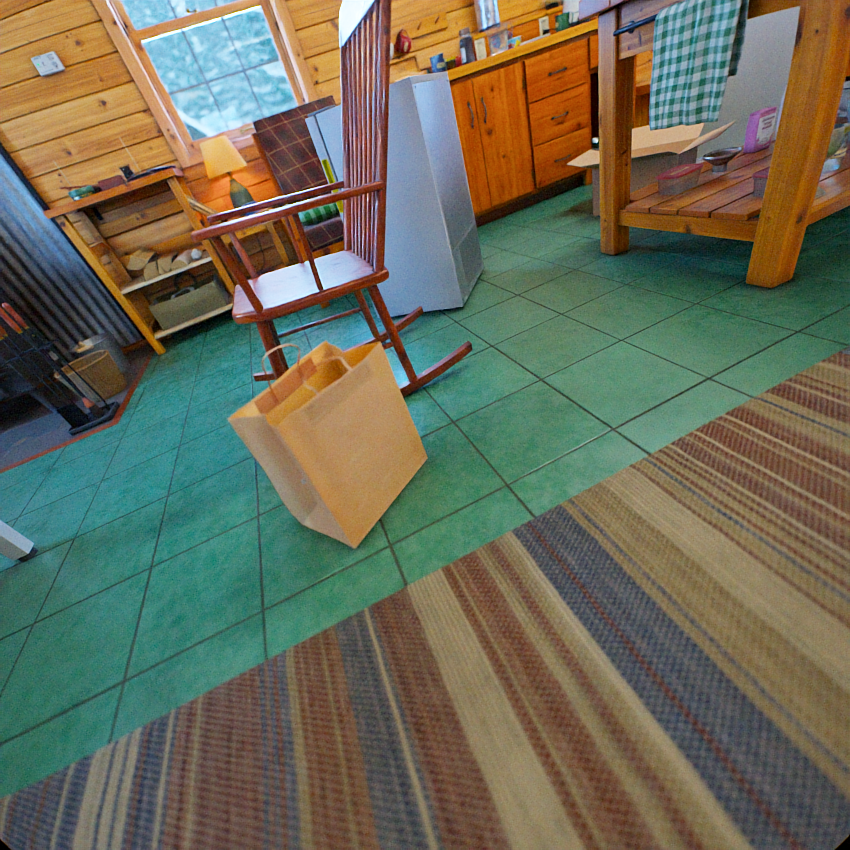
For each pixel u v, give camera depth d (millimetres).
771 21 2081
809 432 846
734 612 632
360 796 583
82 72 2212
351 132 1309
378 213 1110
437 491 1023
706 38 1125
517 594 753
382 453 973
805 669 556
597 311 1505
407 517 984
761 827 459
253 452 900
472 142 2572
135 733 748
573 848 488
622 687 598
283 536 1049
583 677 621
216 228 950
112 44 2202
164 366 2448
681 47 1187
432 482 1053
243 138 2577
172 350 2668
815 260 1361
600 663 629
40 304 2608
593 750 552
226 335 2586
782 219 1190
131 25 2284
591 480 916
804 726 513
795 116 1064
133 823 634
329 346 1028
